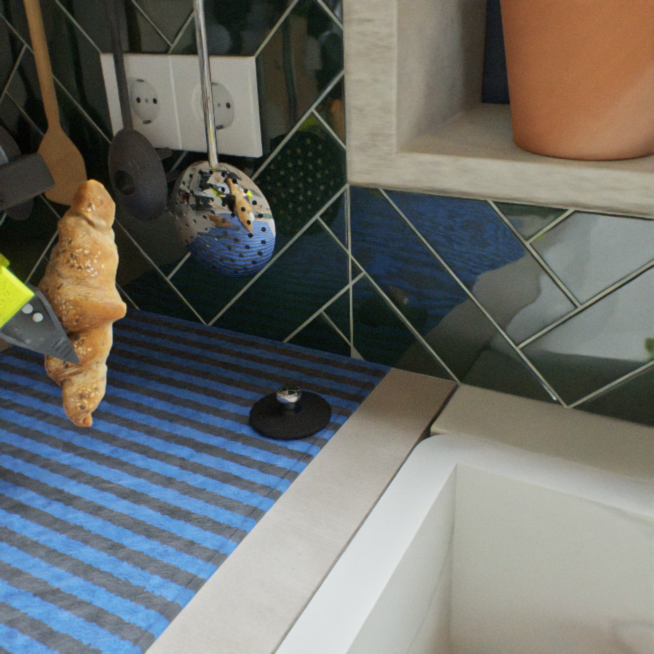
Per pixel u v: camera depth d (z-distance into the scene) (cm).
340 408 60.0
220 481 52.0
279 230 65.5
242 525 47.8
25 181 44.0
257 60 59.4
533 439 55.8
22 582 44.1
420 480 51.9
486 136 61.3
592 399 57.7
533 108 53.0
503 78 73.1
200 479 52.3
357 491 51.1
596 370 56.5
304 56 57.2
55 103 63.5
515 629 57.6
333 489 51.3
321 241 63.8
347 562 45.0
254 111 60.5
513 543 54.2
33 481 52.8
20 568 45.1
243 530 47.4
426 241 59.0
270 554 45.9
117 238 76.0
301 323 68.9
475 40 70.4
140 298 78.2
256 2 57.3
